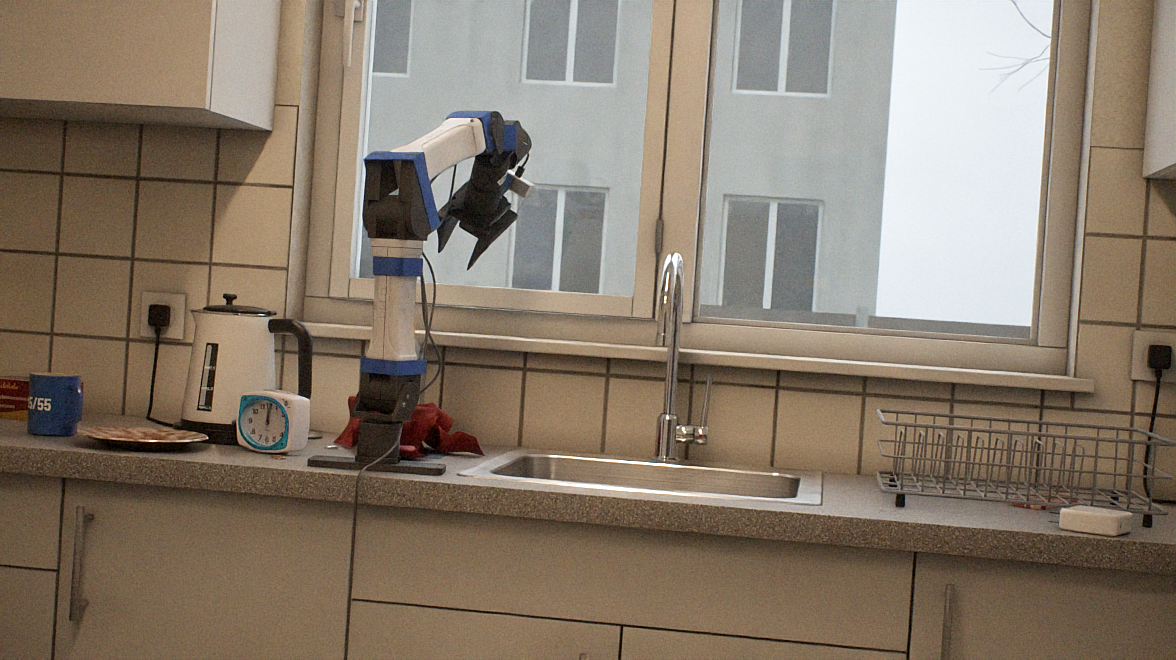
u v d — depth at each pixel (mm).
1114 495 2623
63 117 3041
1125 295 2816
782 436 2902
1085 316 2826
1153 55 2781
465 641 2392
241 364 2693
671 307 2665
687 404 2926
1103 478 2822
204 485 2408
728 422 2916
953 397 2860
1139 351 2804
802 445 2896
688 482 2803
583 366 2953
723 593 2337
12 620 2494
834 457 2888
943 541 2253
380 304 2465
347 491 2376
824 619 2316
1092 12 2900
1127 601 2256
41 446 2471
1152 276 2810
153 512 2461
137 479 2423
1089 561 2225
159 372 3070
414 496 2362
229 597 2444
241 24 2842
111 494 2471
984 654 2284
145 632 2463
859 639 2309
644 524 2313
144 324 3064
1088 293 2825
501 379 2975
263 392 2585
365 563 2413
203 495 2450
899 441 2673
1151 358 2778
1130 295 2815
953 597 2251
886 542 2264
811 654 2319
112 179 3084
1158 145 2683
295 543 2429
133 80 2730
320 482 2382
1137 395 2813
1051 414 2834
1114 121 2821
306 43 3048
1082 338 2827
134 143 3078
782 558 2325
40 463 2445
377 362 2464
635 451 2939
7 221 3115
